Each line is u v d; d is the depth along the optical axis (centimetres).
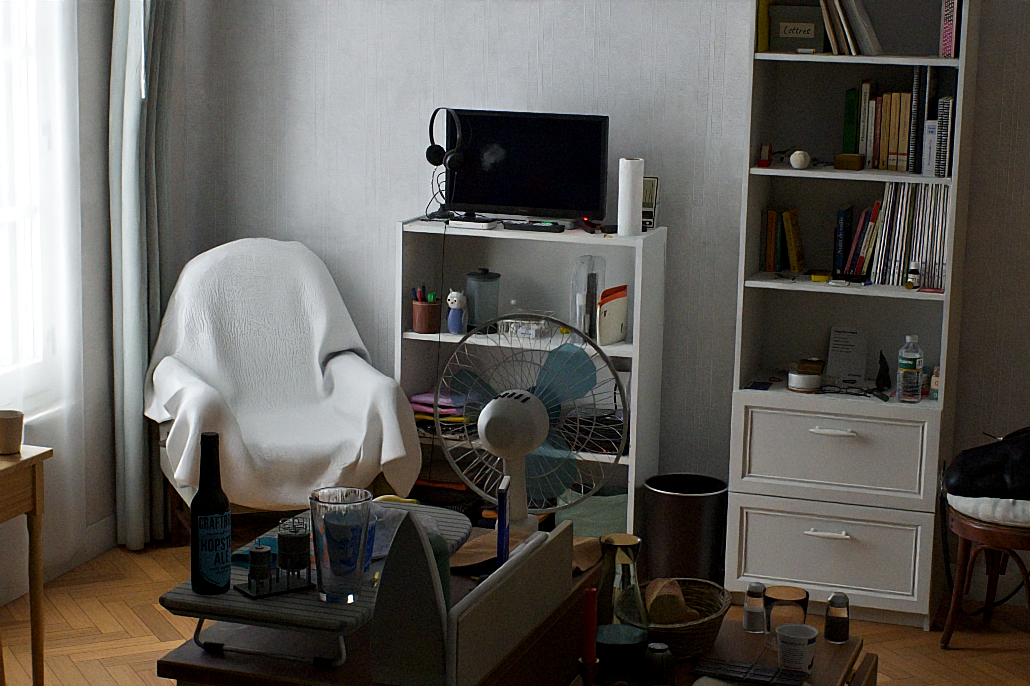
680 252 596.1
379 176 623.0
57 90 553.0
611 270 599.4
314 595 277.9
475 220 582.3
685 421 604.7
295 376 615.8
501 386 617.2
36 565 455.8
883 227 552.9
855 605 559.1
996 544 522.3
